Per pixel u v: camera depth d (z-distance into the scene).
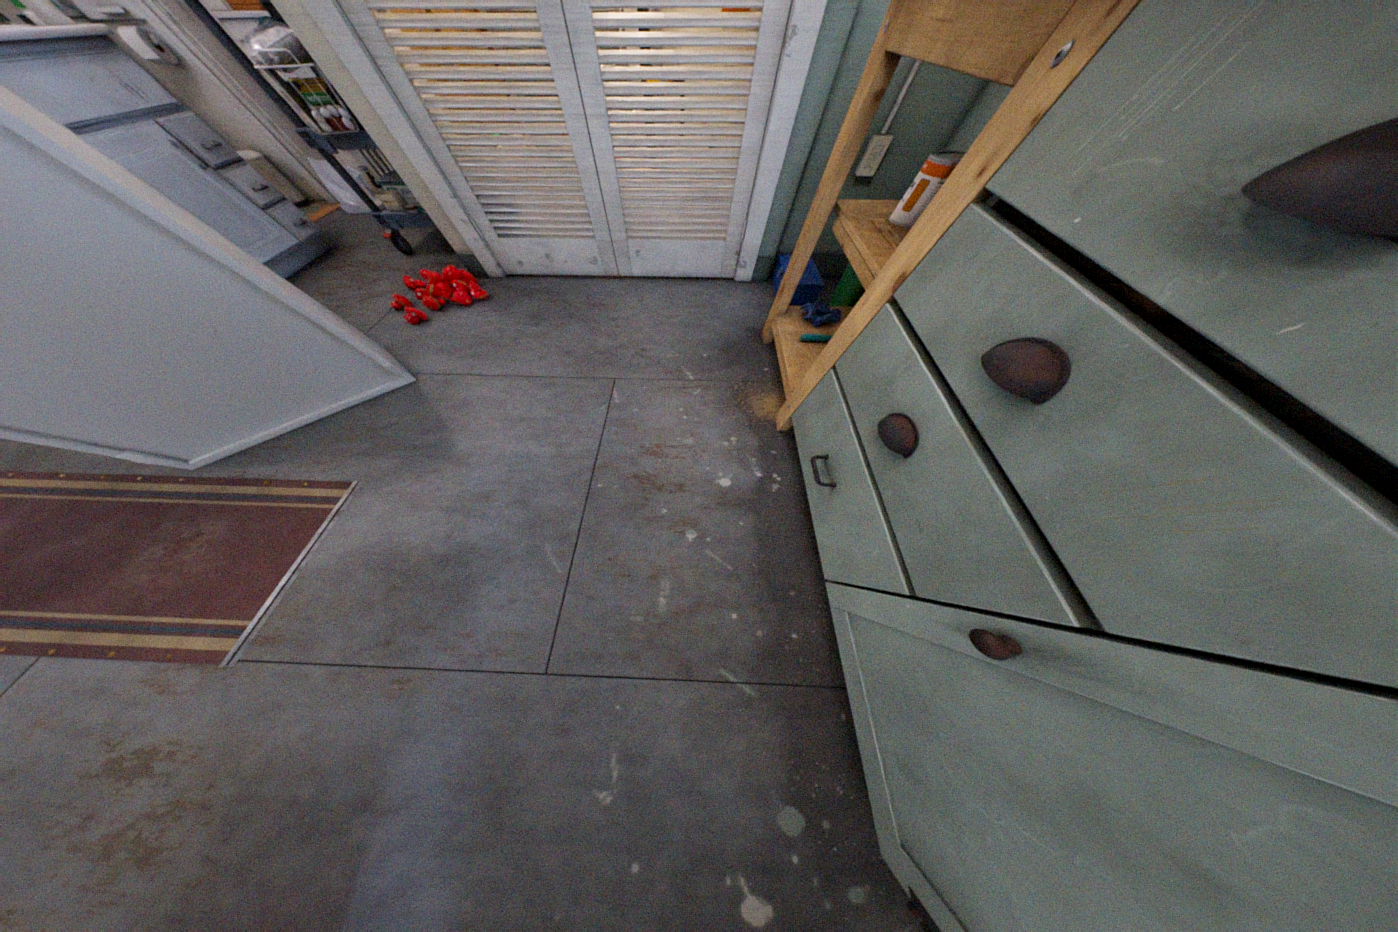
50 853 0.491
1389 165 0.122
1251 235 0.163
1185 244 0.184
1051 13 0.262
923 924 0.335
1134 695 0.195
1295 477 0.148
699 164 1.051
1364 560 0.132
